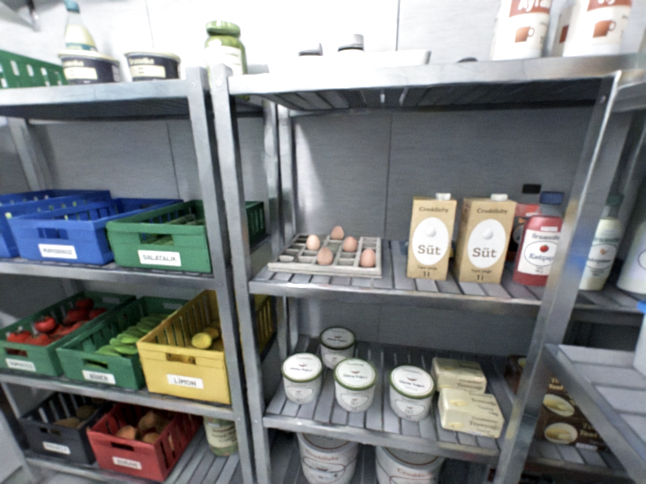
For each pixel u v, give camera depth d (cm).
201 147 62.9
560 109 86.1
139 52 72.1
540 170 92.2
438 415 87.2
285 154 100.1
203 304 123.0
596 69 46.8
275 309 128.3
